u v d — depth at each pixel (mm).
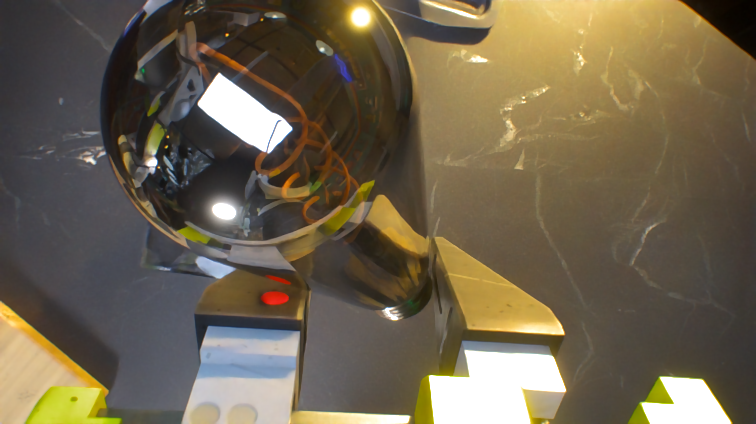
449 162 438
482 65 442
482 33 444
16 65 435
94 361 424
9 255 427
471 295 151
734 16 1013
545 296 434
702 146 443
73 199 430
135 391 423
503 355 135
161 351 425
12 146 431
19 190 429
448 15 437
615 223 438
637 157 441
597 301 434
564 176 439
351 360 428
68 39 437
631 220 438
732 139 443
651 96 444
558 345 139
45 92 434
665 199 440
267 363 129
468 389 118
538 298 433
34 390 406
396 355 429
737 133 444
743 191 441
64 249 428
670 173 441
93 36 437
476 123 440
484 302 148
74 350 424
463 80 441
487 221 436
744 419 432
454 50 443
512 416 114
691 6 1200
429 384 118
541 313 145
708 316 435
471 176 437
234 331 133
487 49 443
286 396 123
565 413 429
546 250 436
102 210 430
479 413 113
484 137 439
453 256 177
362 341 429
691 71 446
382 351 429
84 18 438
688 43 447
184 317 427
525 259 435
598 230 437
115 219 430
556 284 434
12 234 428
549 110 442
